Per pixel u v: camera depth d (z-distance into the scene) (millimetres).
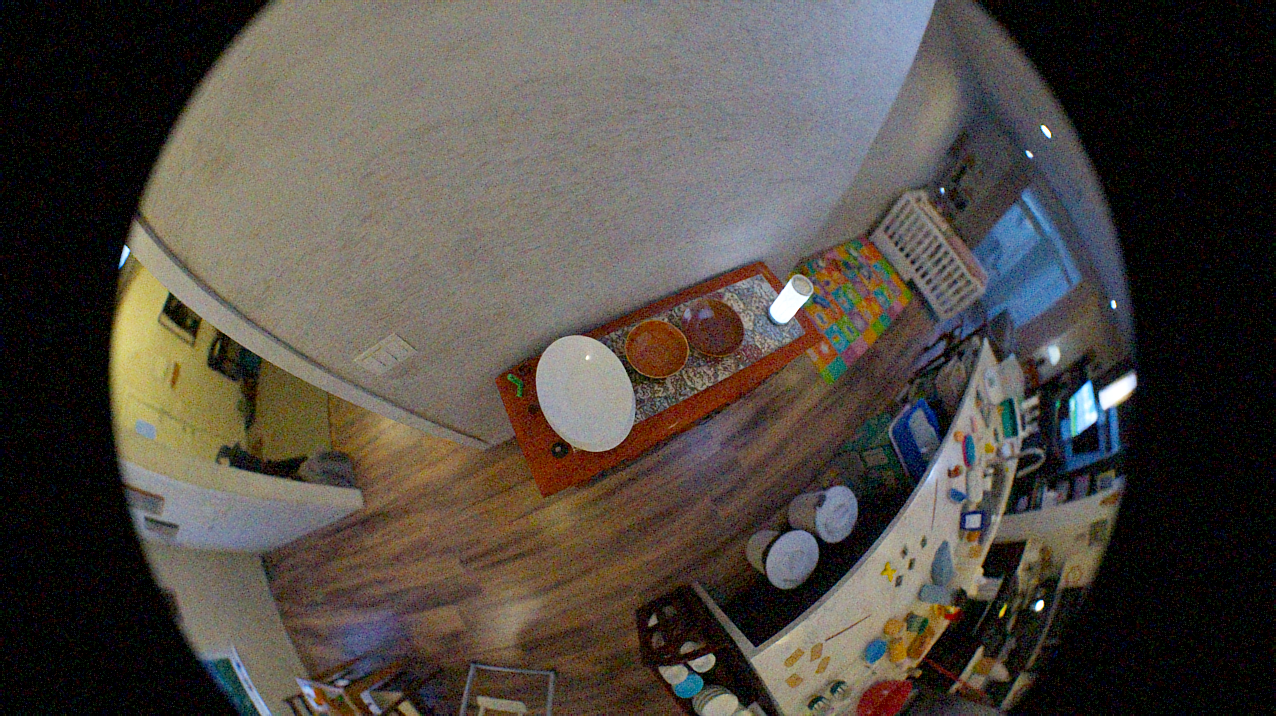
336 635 982
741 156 650
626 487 1667
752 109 501
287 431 1640
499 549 1498
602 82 355
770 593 1237
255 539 822
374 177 299
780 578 1112
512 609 1352
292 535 1199
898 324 2169
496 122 347
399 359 694
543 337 1022
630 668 1217
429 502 1574
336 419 1733
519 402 994
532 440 947
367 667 925
